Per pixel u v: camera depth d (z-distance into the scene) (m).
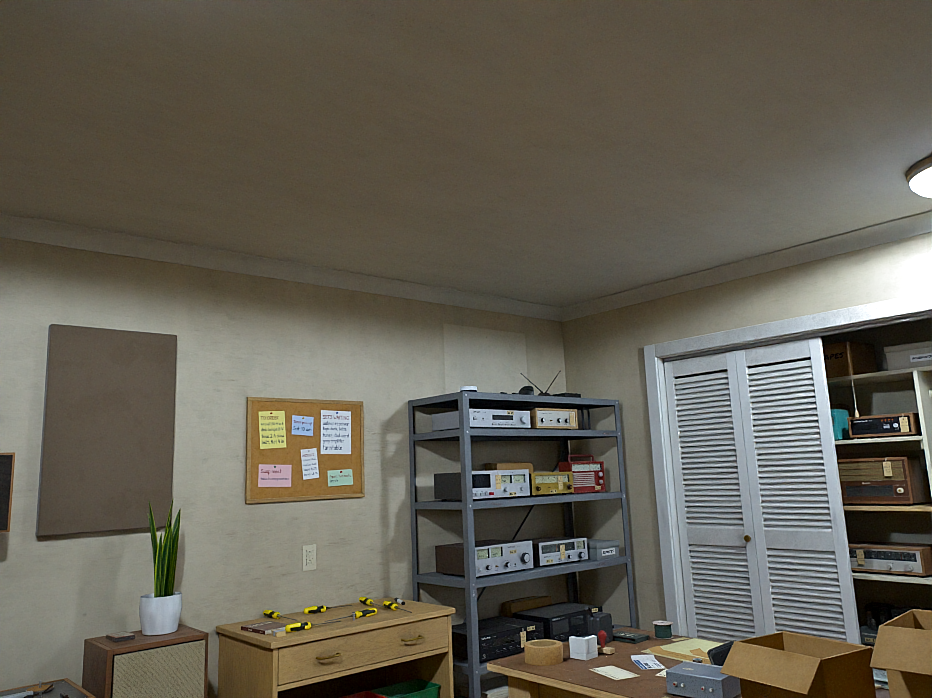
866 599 4.113
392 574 3.769
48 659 2.769
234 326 3.436
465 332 4.349
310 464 3.555
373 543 3.727
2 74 1.912
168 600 2.816
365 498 3.738
